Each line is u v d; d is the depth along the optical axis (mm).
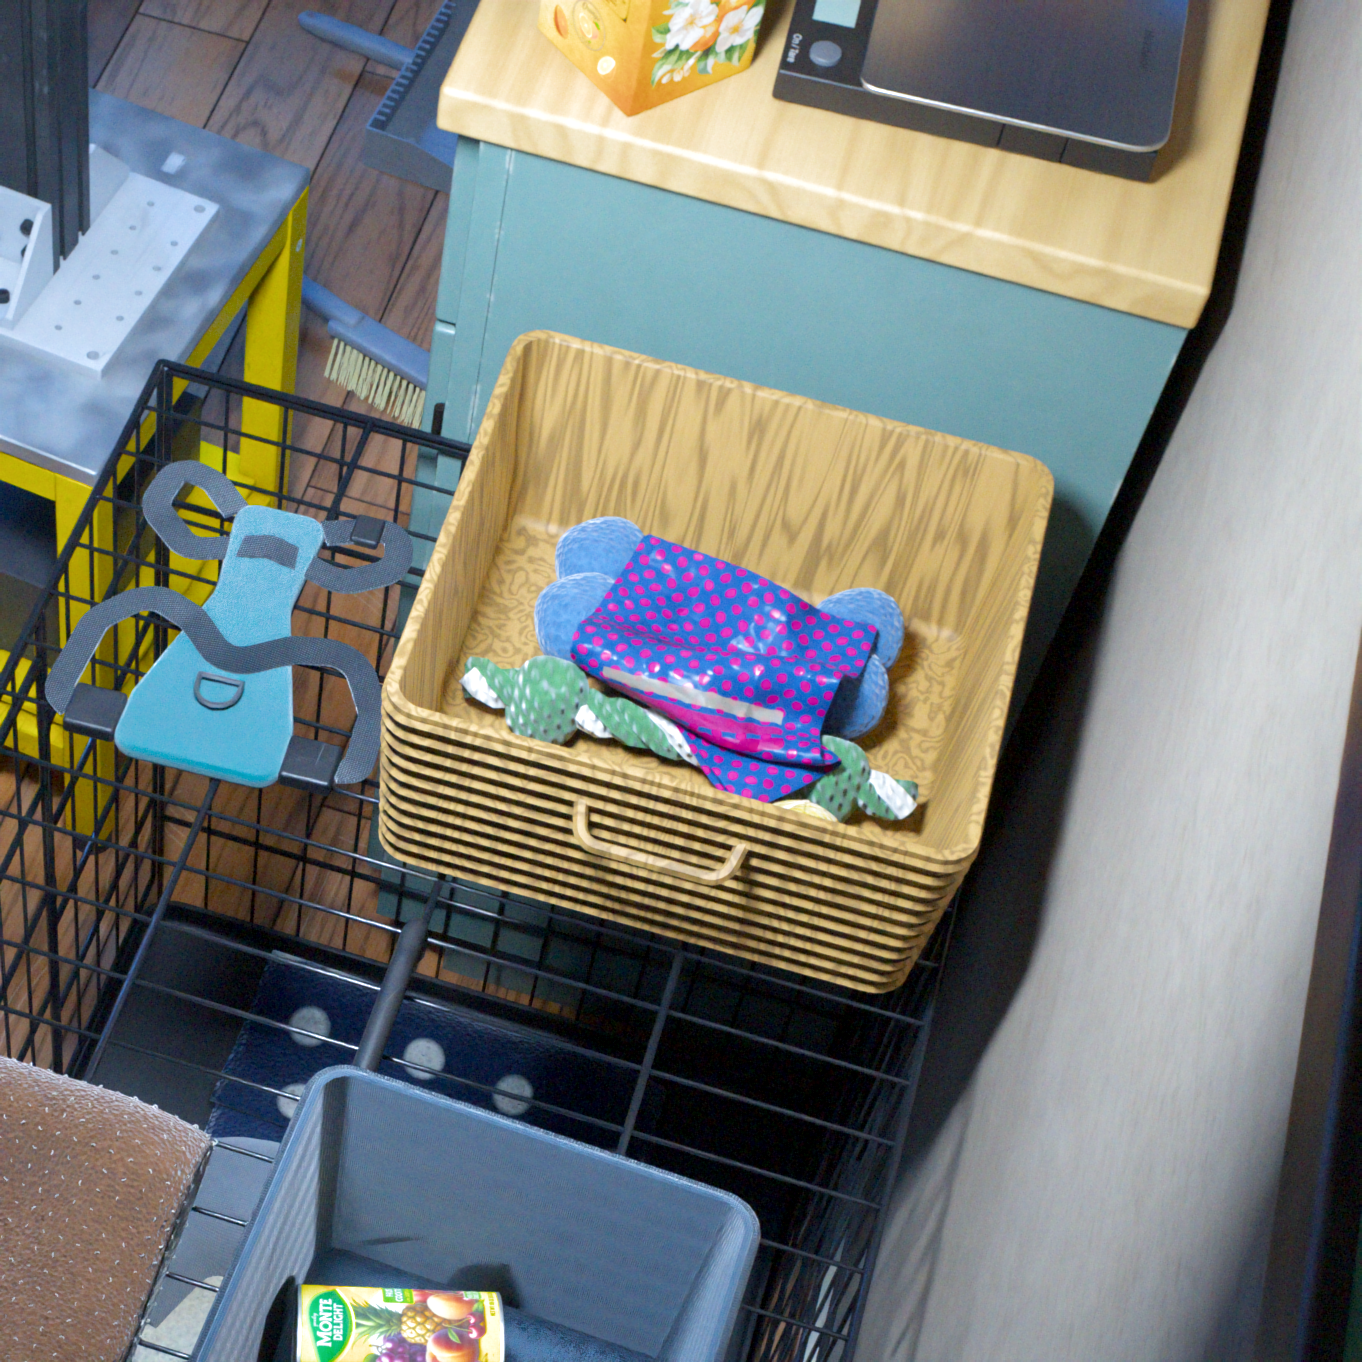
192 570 2335
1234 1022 963
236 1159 2040
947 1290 1488
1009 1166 1398
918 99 1526
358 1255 1443
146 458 1748
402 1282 1441
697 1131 2233
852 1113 1879
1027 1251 1260
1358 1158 693
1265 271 1453
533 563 1713
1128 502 1757
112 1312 1409
